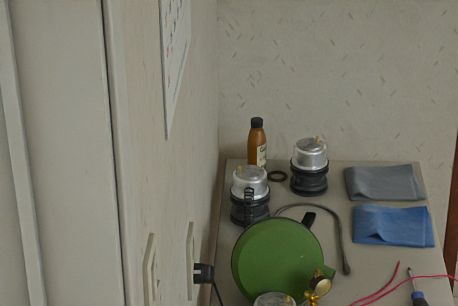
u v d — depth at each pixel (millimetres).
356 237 2078
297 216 2167
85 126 825
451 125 2400
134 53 1002
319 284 1762
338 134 2427
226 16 2288
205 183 2015
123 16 929
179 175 1479
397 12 2264
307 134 2431
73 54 793
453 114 2385
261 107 2400
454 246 2564
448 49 2303
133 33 994
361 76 2347
